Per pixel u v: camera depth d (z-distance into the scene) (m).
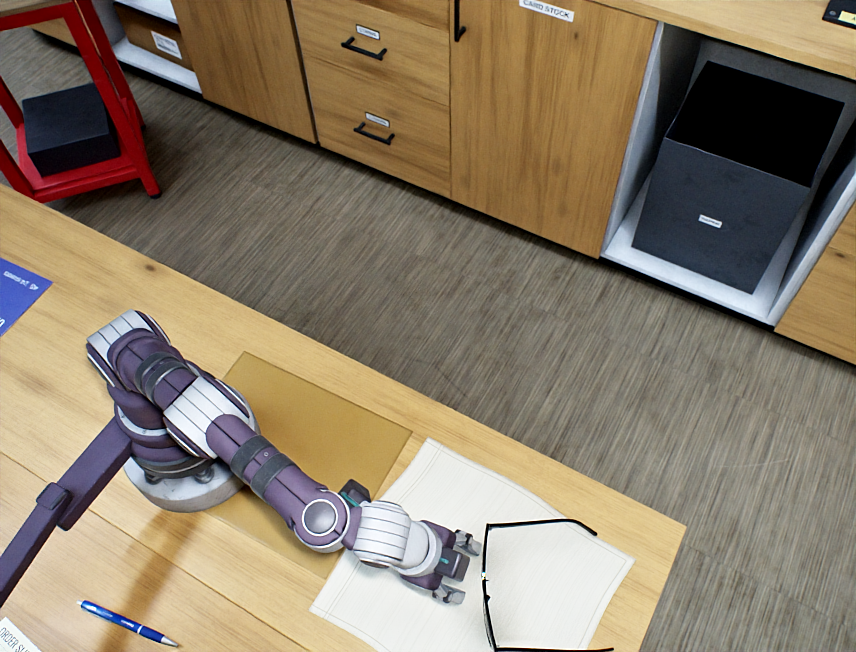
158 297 1.145
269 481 0.597
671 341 2.148
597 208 2.043
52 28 2.790
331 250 2.355
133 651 0.864
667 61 1.810
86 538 0.939
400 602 0.889
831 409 2.020
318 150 2.605
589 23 1.636
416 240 2.372
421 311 2.219
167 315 1.126
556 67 1.767
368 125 2.276
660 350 2.131
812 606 1.739
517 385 2.076
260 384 1.057
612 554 0.915
